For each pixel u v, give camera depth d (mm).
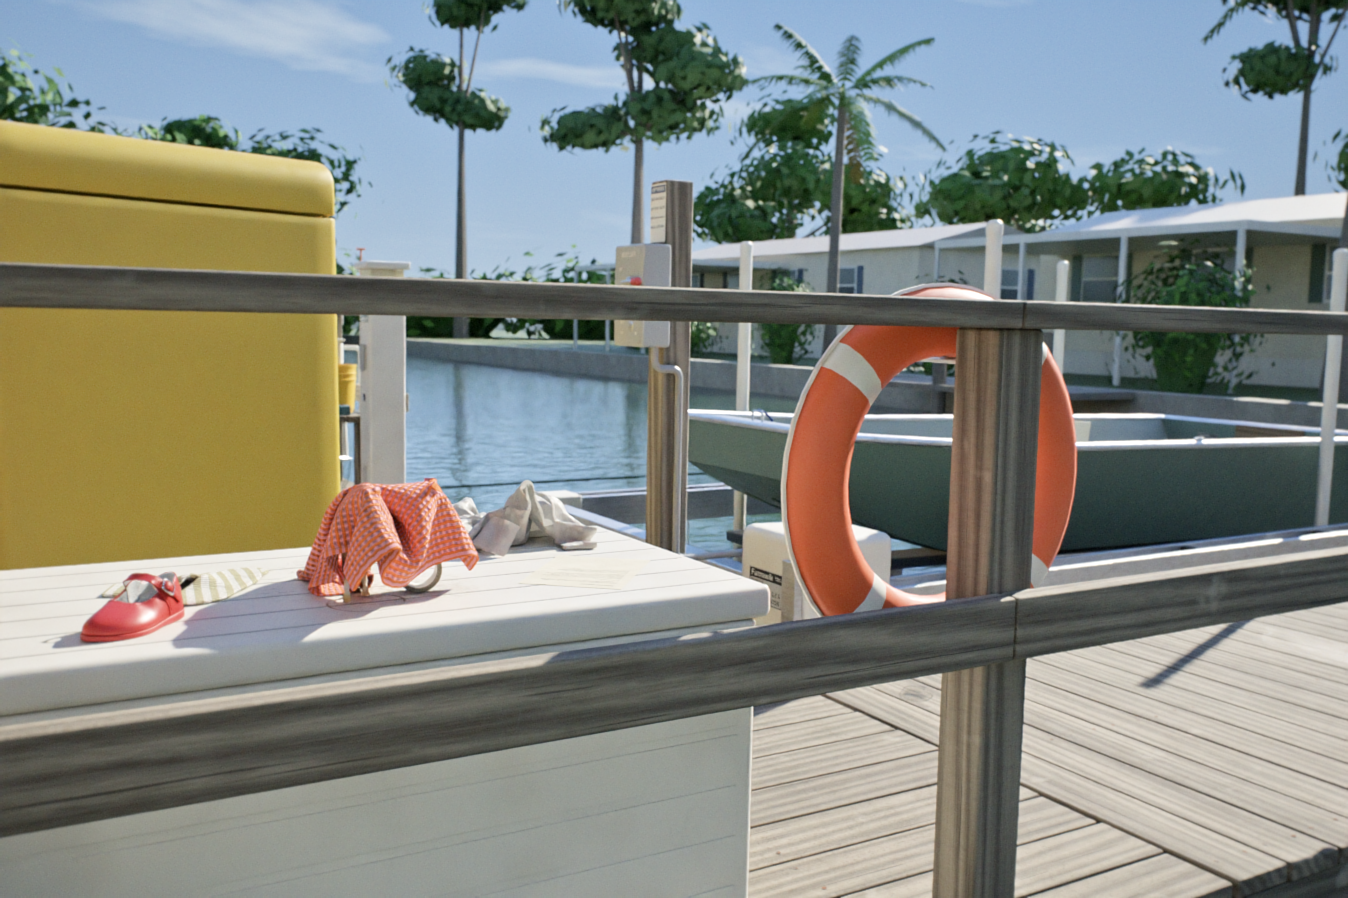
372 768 1202
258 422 2842
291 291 1129
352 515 1511
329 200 2953
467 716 1249
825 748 2639
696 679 1391
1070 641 1713
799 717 2847
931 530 4029
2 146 2372
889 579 3329
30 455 2449
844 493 1688
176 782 1108
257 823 1372
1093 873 2063
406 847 1467
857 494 3874
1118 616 1761
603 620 1568
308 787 1395
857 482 3845
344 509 1508
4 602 1509
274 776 1153
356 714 1189
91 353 2531
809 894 1962
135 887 1308
